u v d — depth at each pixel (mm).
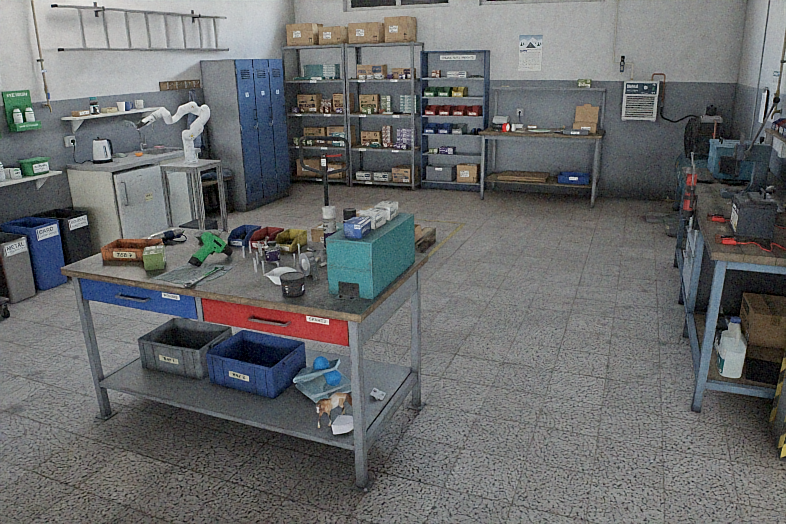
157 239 3000
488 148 8246
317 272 2601
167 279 2612
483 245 5860
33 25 4925
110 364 3617
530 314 4259
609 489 2495
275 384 2819
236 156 7136
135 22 5966
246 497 2486
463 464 2681
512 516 2360
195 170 5446
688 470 2593
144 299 2683
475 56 7909
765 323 3276
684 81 7096
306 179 8938
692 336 3467
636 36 7142
